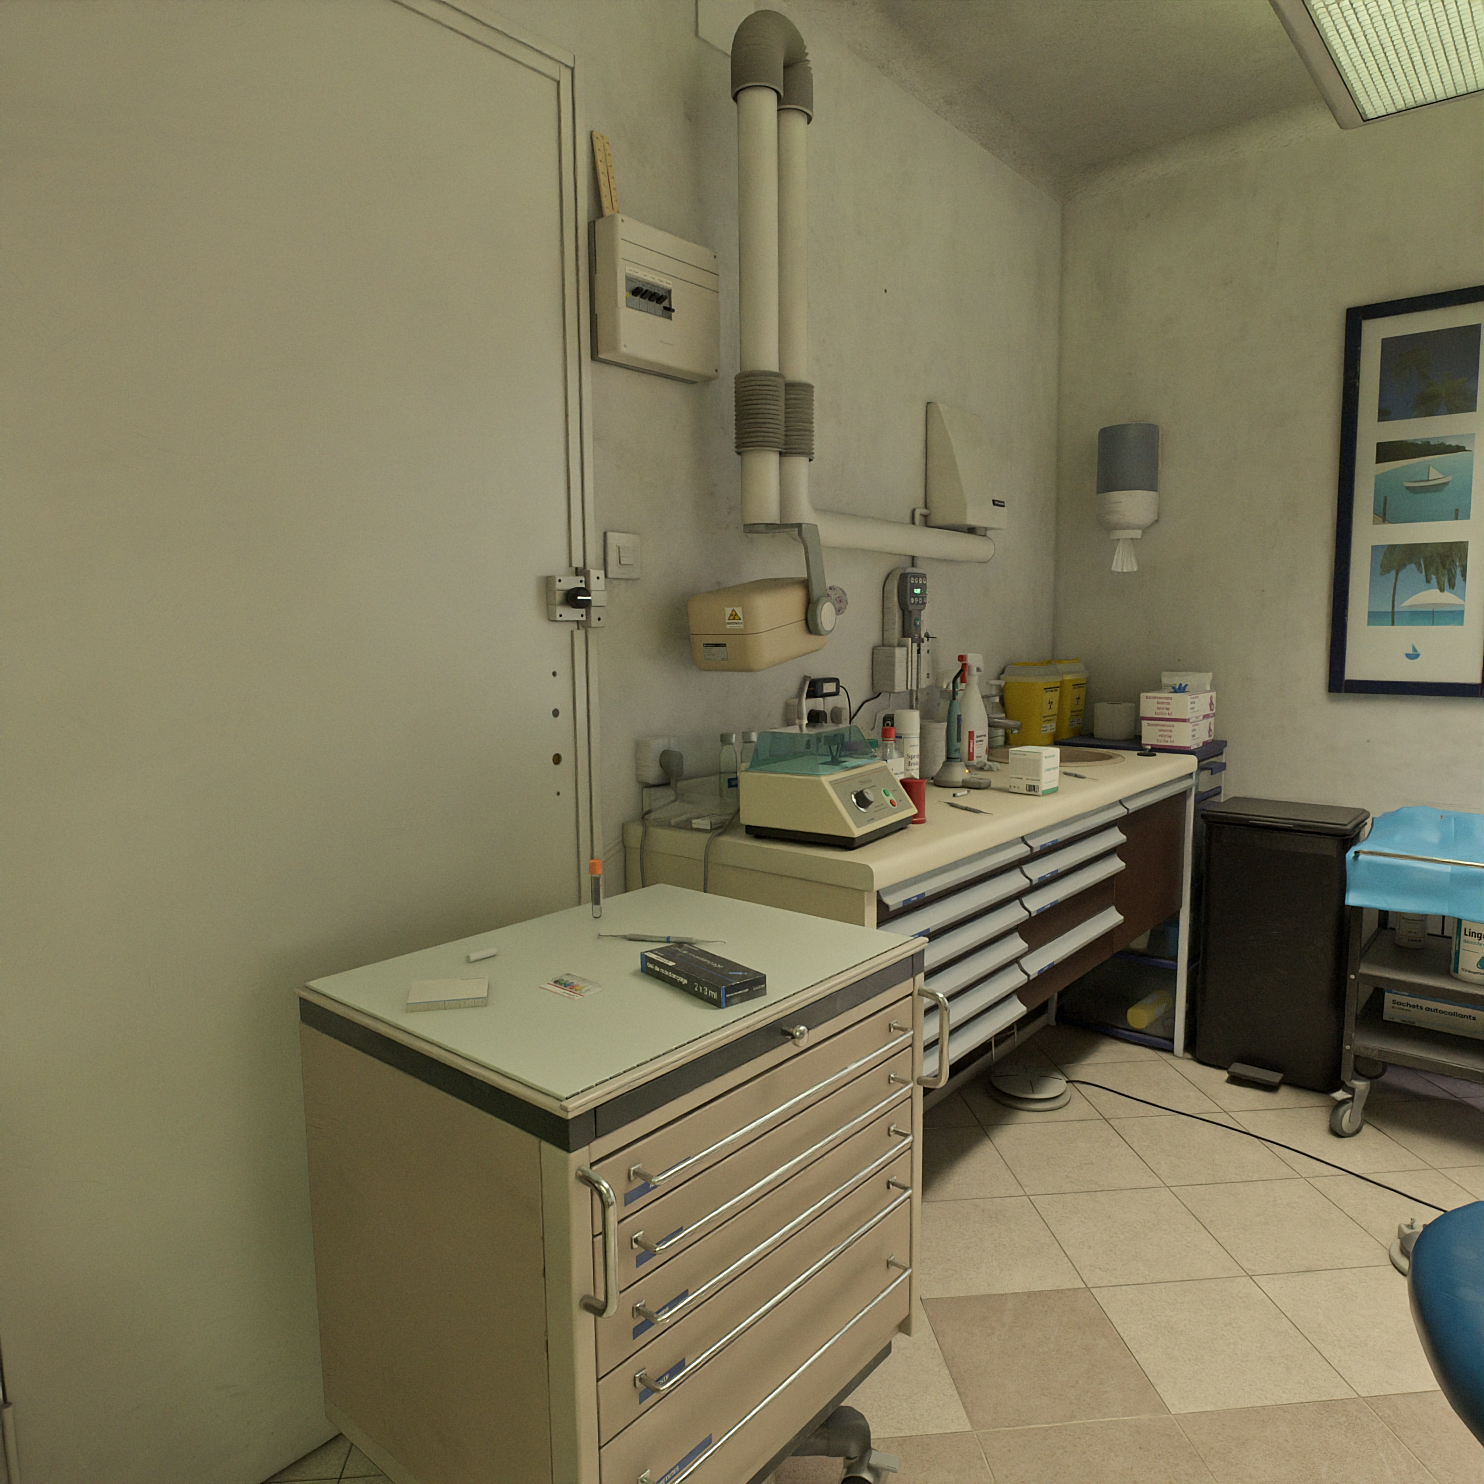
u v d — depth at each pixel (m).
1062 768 2.462
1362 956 2.379
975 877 1.803
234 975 1.332
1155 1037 2.905
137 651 1.220
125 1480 1.264
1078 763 2.493
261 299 1.303
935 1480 1.408
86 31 1.135
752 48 1.714
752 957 1.219
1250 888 2.595
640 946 1.265
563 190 1.646
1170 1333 1.694
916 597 2.435
